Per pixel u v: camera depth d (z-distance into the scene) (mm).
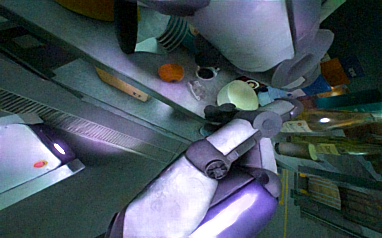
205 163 75
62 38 181
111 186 873
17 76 775
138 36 252
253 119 87
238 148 83
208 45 131
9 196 553
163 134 1073
